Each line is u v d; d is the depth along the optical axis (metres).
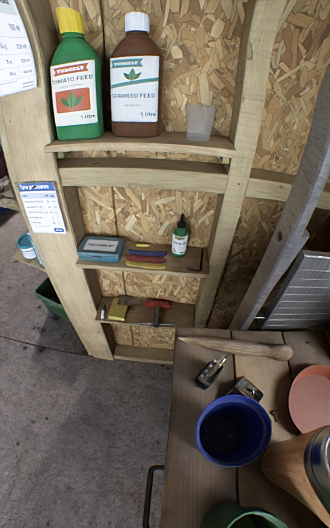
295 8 0.273
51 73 0.310
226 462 0.209
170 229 0.664
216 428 0.301
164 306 0.874
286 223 0.275
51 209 0.525
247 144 0.408
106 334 1.021
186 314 0.871
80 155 0.522
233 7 0.276
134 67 0.315
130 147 0.394
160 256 0.662
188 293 0.865
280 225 0.293
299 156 0.471
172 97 0.416
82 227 0.660
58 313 1.356
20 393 1.002
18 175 0.474
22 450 0.771
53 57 0.289
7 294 1.493
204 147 0.384
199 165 0.494
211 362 0.351
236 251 0.700
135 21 0.259
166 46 0.333
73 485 0.696
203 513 0.205
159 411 1.017
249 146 0.410
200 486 0.230
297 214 0.248
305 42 0.295
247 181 0.464
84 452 0.827
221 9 0.279
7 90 0.315
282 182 0.458
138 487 0.718
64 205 0.531
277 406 0.322
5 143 0.423
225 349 0.388
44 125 0.390
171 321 0.846
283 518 0.204
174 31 0.309
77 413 0.976
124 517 0.632
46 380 1.085
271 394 0.340
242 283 0.802
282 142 0.455
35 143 0.418
